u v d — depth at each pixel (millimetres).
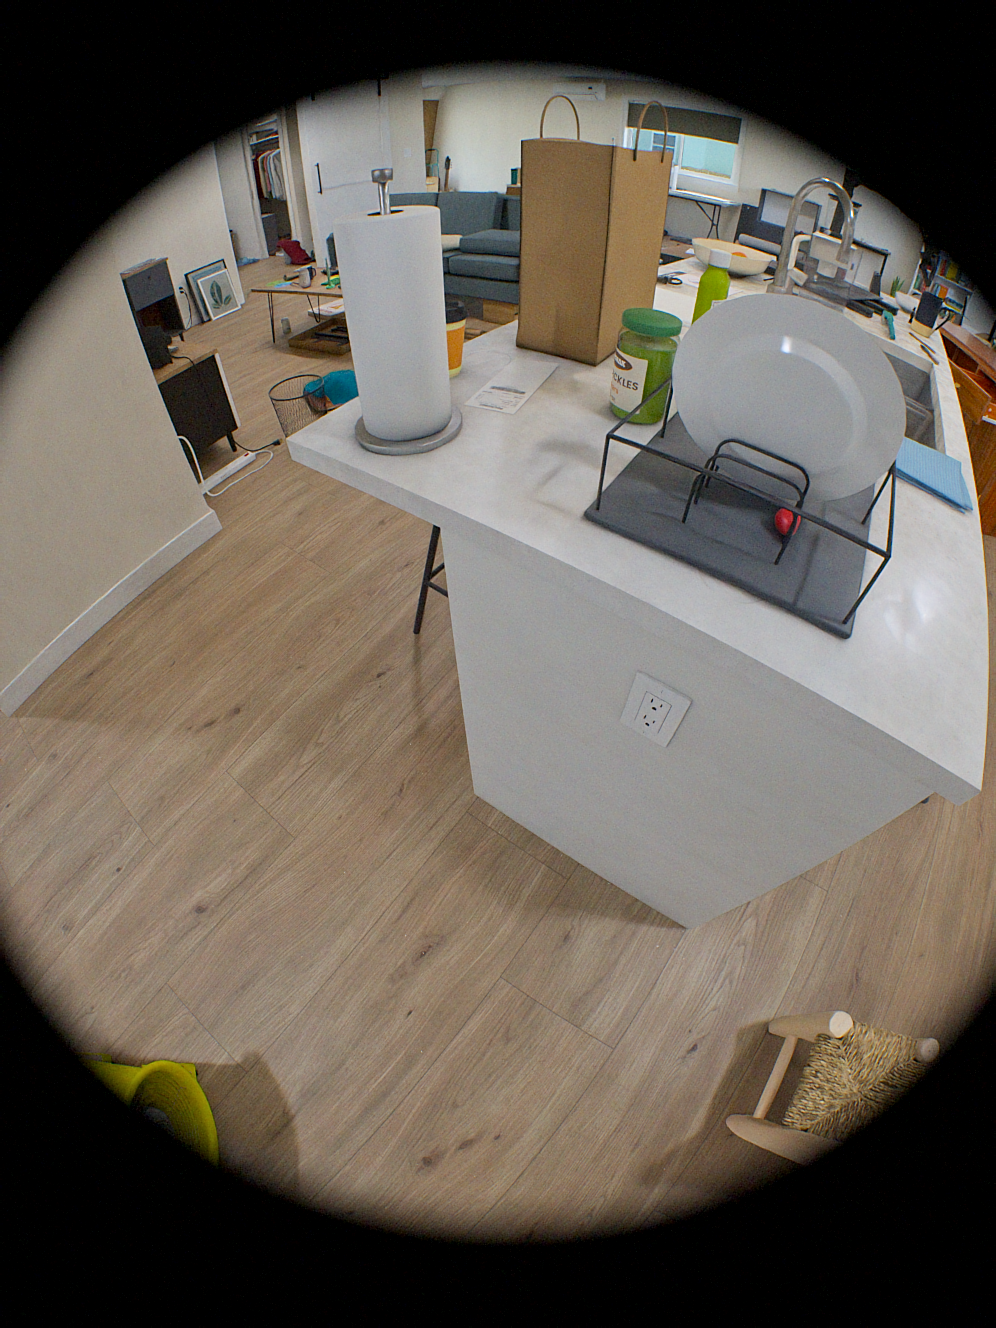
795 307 380
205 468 2255
